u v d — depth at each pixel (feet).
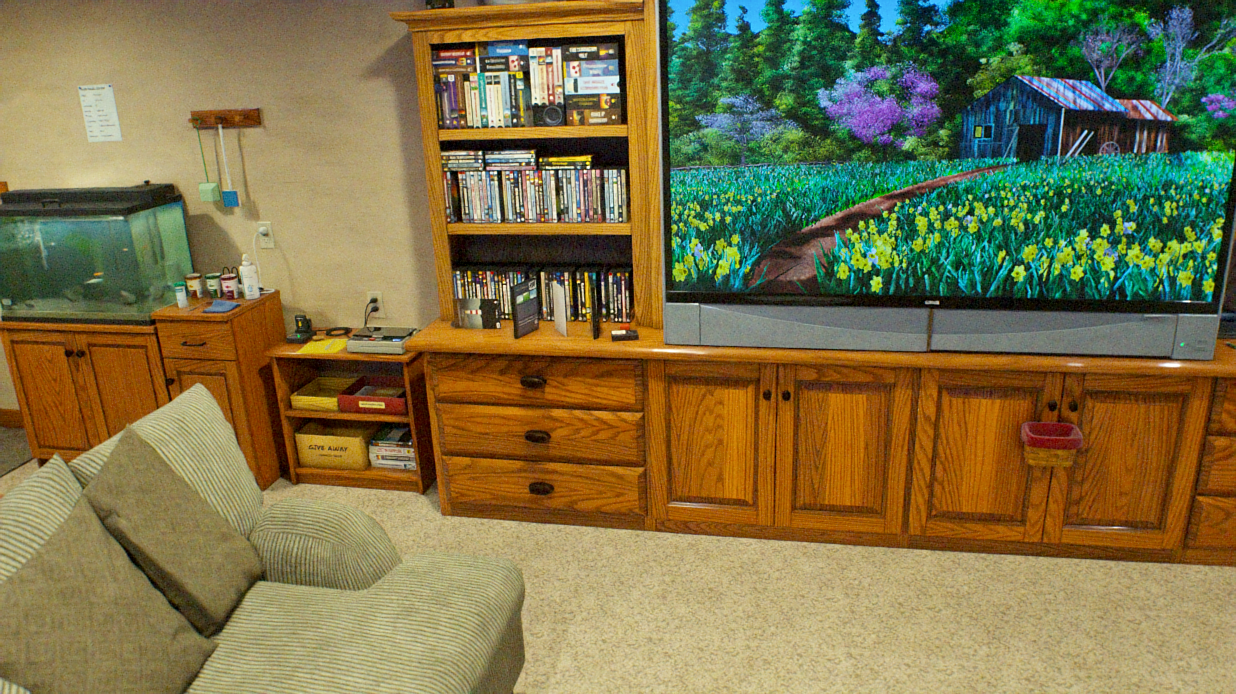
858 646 8.349
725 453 9.924
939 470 9.489
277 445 12.150
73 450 12.314
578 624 8.873
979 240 8.660
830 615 8.829
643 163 9.767
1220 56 7.694
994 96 8.214
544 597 9.337
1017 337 8.863
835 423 9.542
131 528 5.945
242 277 11.534
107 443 6.634
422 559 7.294
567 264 10.822
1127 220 8.308
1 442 13.619
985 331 8.923
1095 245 8.443
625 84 10.408
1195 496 9.006
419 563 7.226
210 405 7.528
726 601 9.138
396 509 11.268
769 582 9.425
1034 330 8.816
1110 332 8.652
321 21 10.983
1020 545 9.614
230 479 7.245
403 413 11.382
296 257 12.126
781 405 9.603
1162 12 7.686
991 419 9.169
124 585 5.593
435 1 9.772
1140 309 8.519
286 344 11.632
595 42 10.324
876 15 8.207
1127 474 9.049
